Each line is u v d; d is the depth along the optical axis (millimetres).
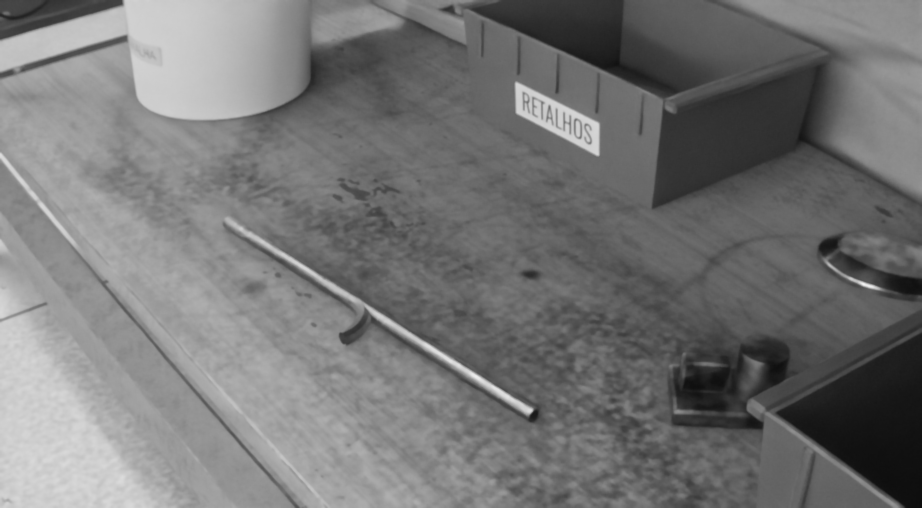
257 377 807
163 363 847
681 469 742
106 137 1082
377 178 1018
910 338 591
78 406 1097
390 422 773
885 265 902
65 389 1117
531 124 1059
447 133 1085
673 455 751
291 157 1048
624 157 982
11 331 1188
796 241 953
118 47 1253
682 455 752
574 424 773
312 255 924
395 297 881
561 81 1000
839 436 590
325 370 813
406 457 747
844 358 577
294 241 939
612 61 1197
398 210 977
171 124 1101
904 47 996
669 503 718
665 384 807
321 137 1077
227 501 746
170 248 931
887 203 1008
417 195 996
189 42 1055
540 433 766
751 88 980
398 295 883
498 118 1093
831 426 581
